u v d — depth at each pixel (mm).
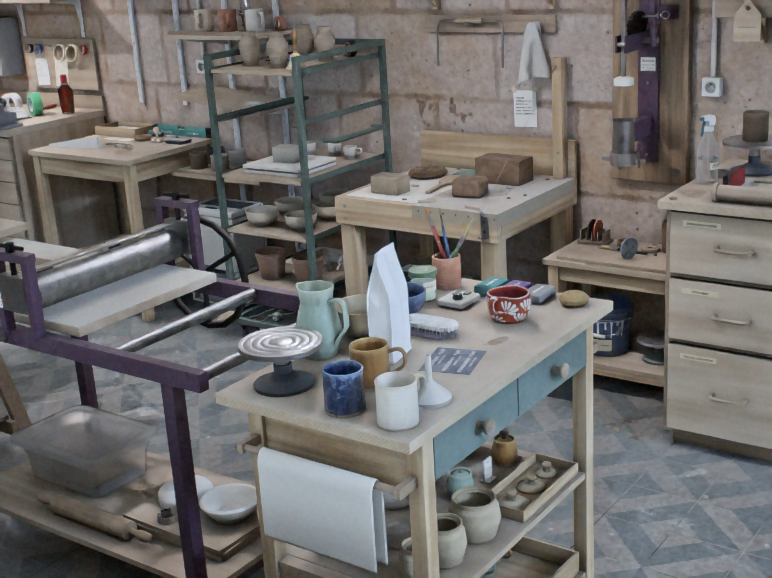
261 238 5492
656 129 4261
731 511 3480
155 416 4411
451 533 2461
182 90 5700
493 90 4683
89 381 3750
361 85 5070
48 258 3476
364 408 2267
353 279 4557
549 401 4330
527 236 4789
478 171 4535
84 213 6071
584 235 4516
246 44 4656
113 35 5903
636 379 4266
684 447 3903
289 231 4774
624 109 4325
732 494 3578
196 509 2782
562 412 4229
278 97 5334
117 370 2747
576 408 2833
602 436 4020
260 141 5517
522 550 3046
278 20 5114
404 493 2201
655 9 4004
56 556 3459
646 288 4137
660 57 4184
